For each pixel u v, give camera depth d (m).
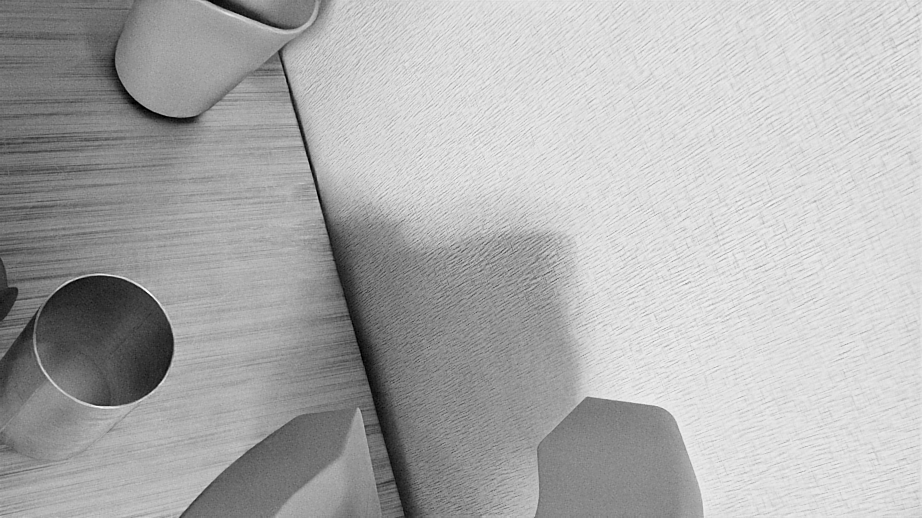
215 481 0.205
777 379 0.365
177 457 0.484
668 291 0.399
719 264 0.379
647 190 0.402
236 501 0.195
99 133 0.517
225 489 0.200
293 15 0.493
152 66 0.498
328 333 0.541
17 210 0.486
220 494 0.199
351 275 0.568
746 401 0.376
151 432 0.483
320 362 0.533
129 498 0.469
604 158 0.418
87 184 0.506
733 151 0.370
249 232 0.538
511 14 0.452
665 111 0.392
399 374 0.542
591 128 0.422
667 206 0.395
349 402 0.534
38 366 0.392
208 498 0.198
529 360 0.464
